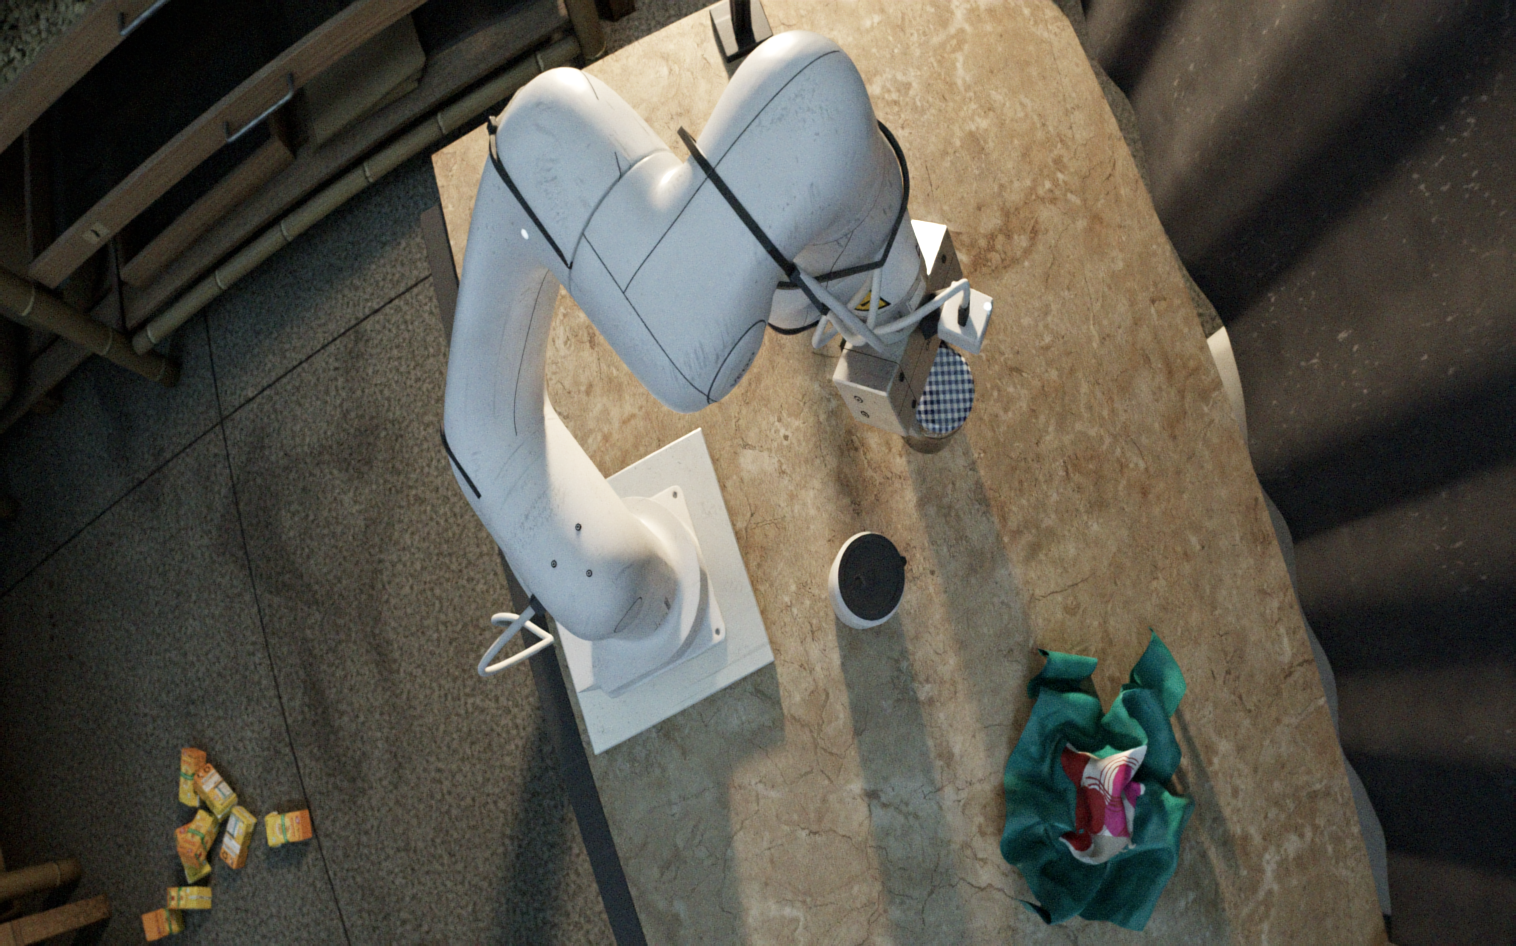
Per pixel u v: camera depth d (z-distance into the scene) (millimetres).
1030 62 875
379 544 1708
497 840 1618
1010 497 804
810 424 816
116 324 1582
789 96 347
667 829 760
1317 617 762
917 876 753
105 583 1693
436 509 1719
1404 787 682
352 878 1602
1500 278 444
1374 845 1116
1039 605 789
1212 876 747
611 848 760
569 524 503
